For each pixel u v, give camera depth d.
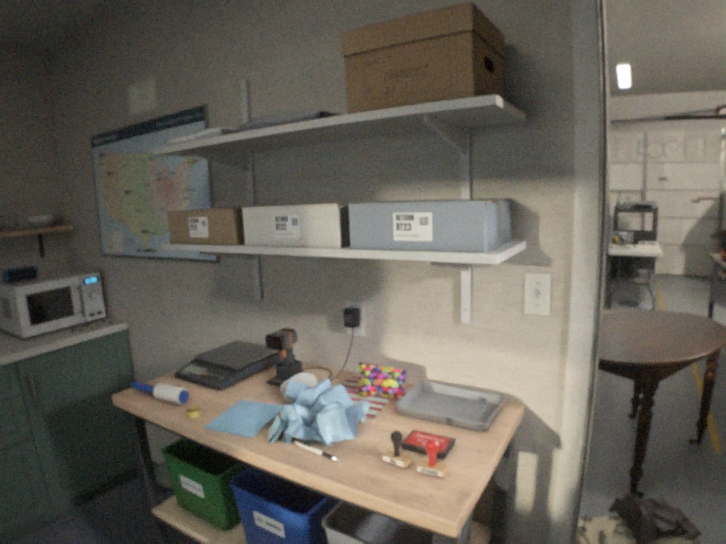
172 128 1.833
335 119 1.074
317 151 1.482
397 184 1.350
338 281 1.529
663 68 5.328
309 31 1.416
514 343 1.244
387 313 1.448
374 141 1.365
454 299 1.318
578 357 1.143
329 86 1.414
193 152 1.419
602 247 1.113
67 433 2.055
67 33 2.156
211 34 1.646
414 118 1.027
